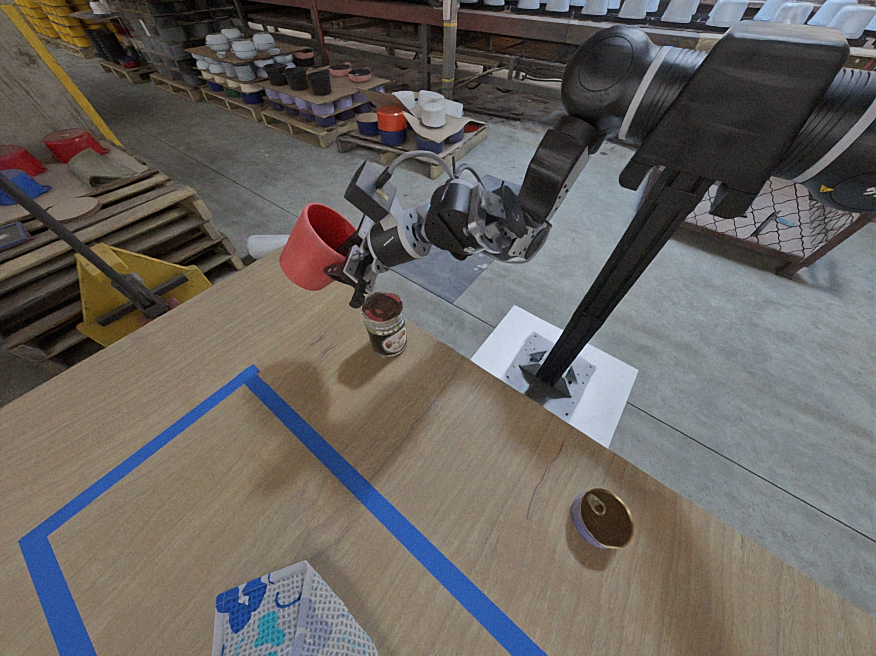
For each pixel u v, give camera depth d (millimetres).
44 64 1645
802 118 287
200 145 3045
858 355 1508
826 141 292
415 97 3650
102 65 4670
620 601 363
